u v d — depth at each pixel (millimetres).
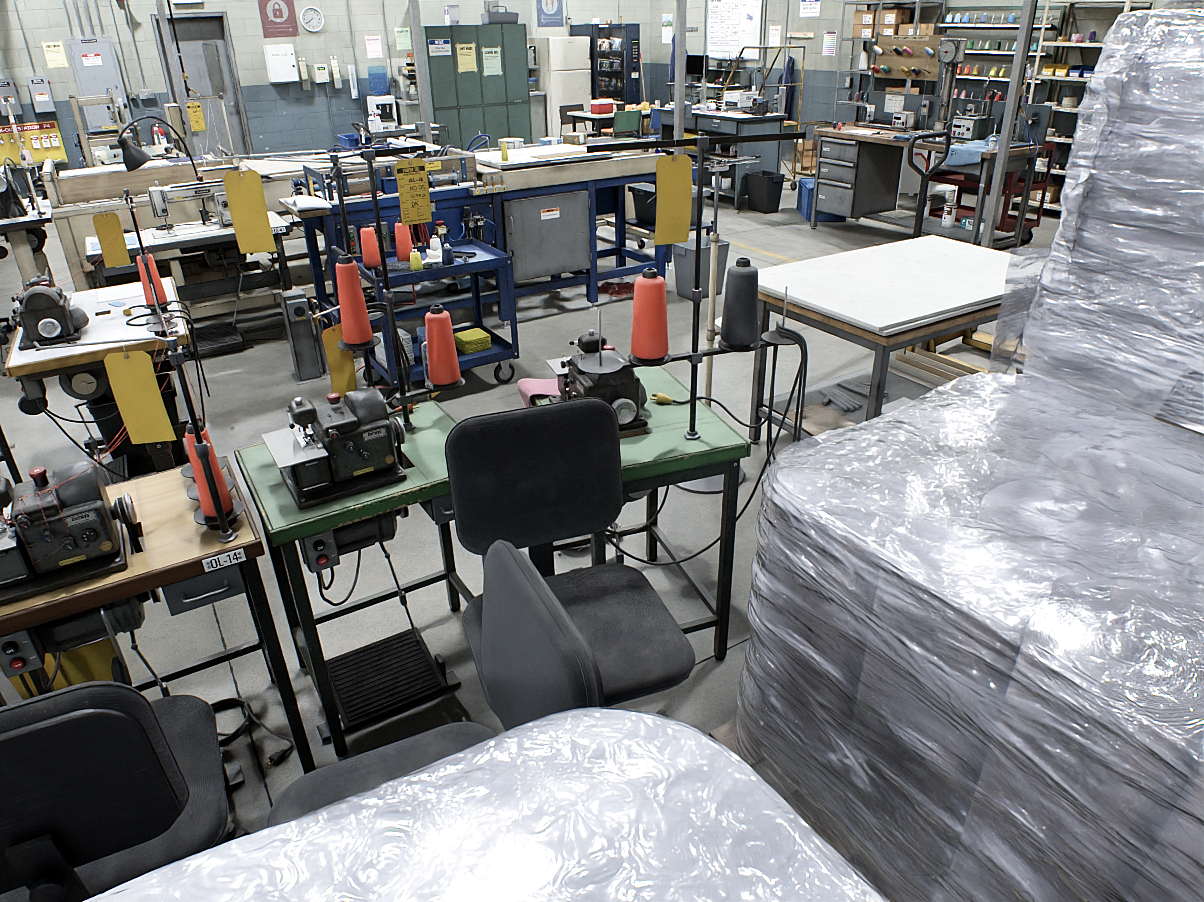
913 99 6980
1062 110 7498
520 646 1226
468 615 1847
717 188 2921
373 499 1898
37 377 2805
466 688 2385
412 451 2109
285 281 5082
